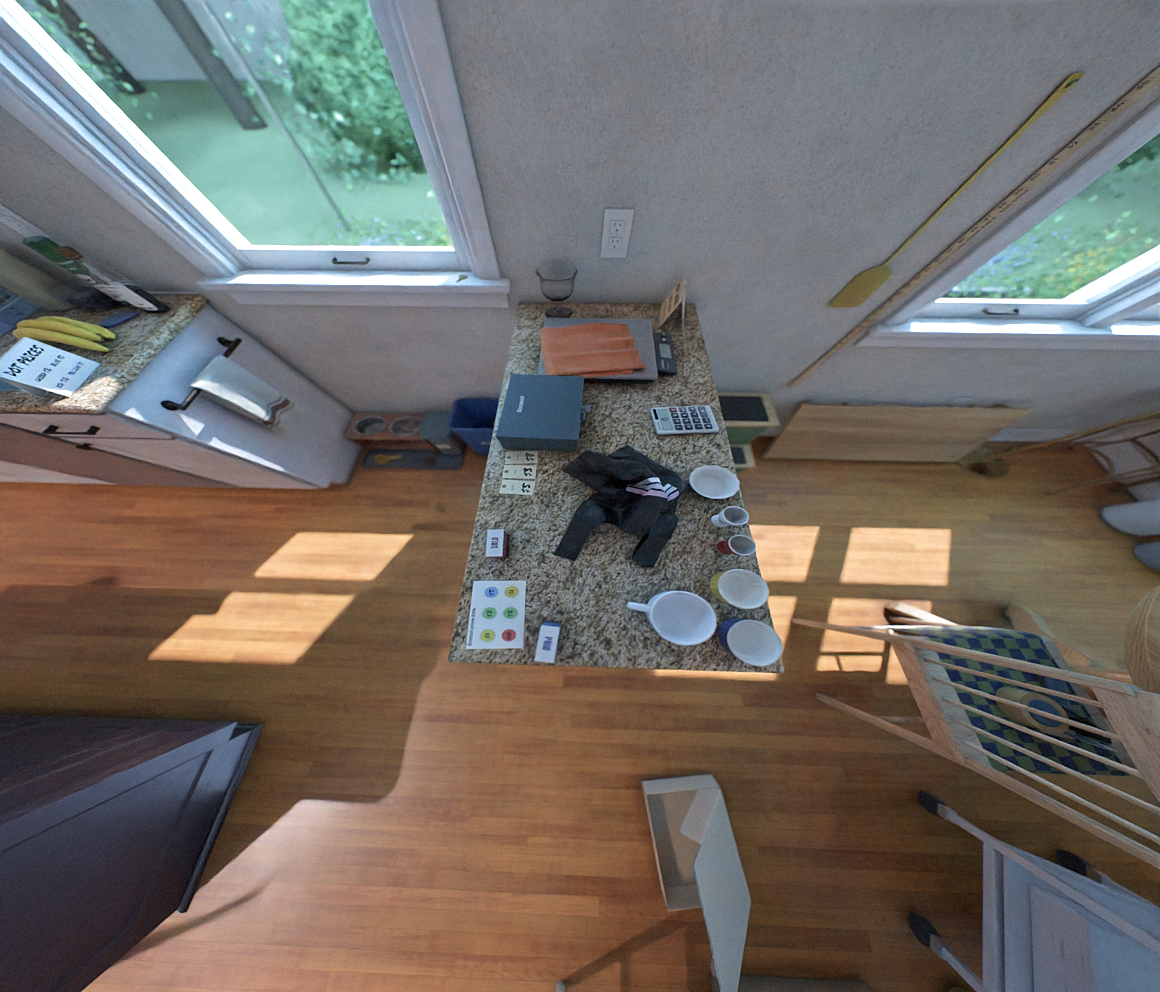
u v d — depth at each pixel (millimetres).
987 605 1341
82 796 739
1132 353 1104
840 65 506
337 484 1632
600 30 480
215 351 1028
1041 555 1442
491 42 494
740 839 1010
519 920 932
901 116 560
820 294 911
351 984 879
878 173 638
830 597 1360
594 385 788
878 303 935
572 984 877
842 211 706
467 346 1161
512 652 508
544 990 872
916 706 1174
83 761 848
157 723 1055
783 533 1499
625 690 1203
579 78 527
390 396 1510
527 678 1224
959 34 475
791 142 597
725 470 638
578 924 928
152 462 1169
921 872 974
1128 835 1010
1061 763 762
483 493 645
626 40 488
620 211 715
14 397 762
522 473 667
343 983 880
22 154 646
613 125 581
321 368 1312
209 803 1008
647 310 932
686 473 665
